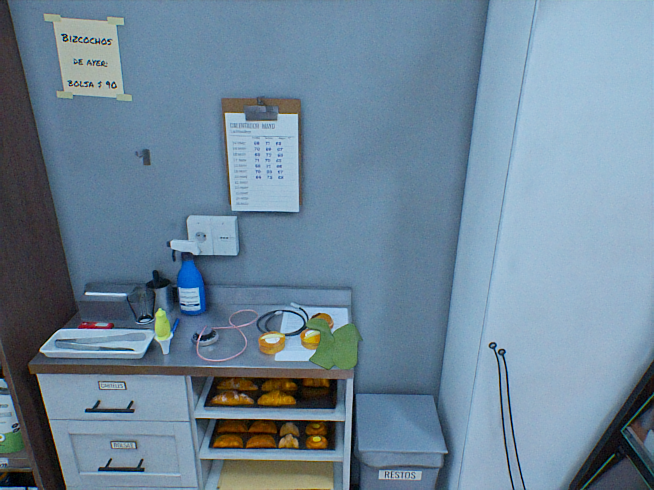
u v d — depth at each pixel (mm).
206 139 1476
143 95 1429
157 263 1641
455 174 1508
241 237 1600
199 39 1368
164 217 1576
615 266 1223
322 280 1658
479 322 1346
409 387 1829
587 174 1133
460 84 1405
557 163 1124
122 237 1606
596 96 1066
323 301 1667
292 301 1669
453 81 1402
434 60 1381
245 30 1357
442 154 1485
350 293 1654
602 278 1237
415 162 1495
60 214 1577
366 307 1697
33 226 1460
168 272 1654
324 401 1504
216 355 1402
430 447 1583
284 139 1448
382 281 1657
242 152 1465
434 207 1551
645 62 1038
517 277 1239
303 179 1521
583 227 1184
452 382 1635
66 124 1465
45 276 1524
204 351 1419
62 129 1471
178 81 1412
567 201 1159
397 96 1420
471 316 1424
